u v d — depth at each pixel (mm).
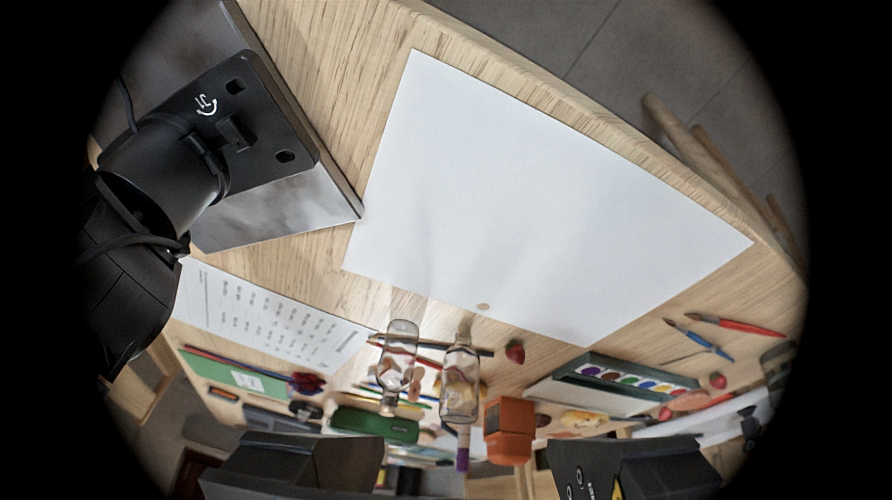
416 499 70
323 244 287
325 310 376
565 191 218
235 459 84
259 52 161
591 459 104
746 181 969
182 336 511
